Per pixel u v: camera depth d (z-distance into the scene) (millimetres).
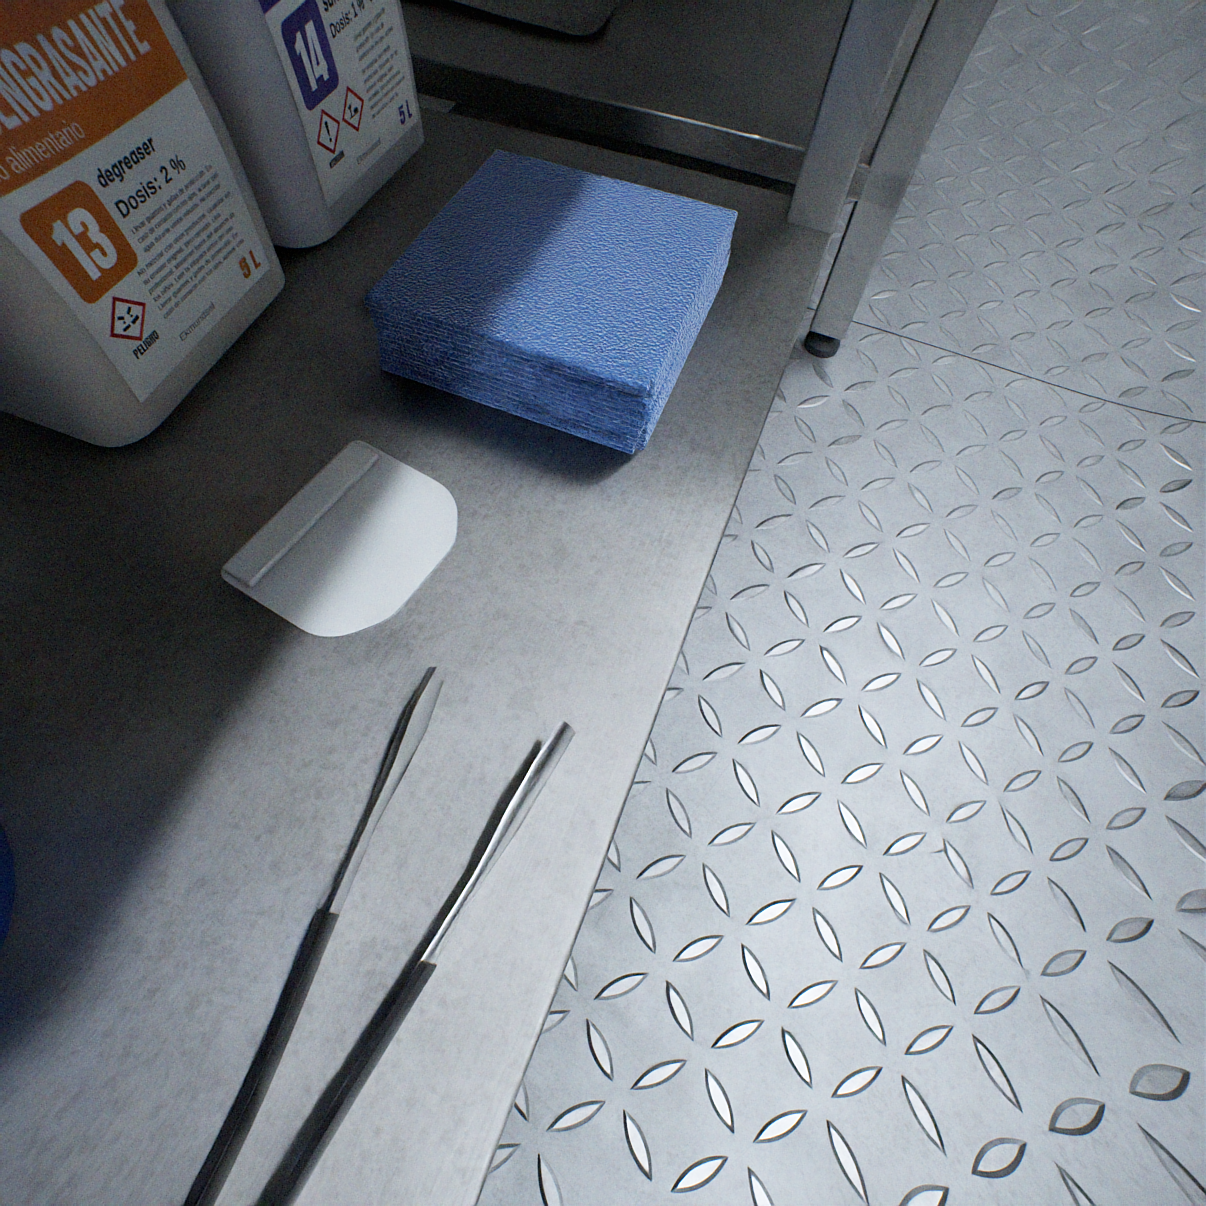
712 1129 457
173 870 319
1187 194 963
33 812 329
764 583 658
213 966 301
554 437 449
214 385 462
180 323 416
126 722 352
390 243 536
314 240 512
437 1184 268
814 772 575
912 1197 447
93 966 300
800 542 682
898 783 572
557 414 445
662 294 428
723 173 974
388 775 319
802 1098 466
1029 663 627
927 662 625
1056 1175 459
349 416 452
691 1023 487
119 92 347
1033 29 1161
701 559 409
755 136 628
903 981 502
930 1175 452
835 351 800
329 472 422
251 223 439
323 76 453
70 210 338
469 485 429
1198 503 722
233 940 306
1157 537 700
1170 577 677
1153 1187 464
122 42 346
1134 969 512
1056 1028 492
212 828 329
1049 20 1167
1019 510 709
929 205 959
